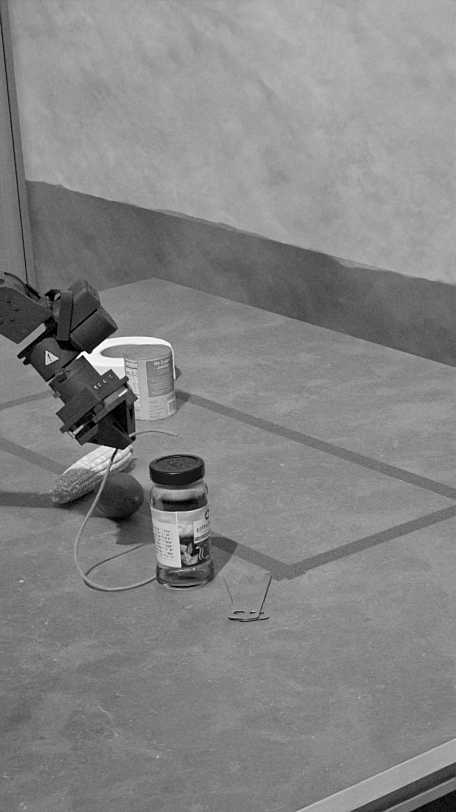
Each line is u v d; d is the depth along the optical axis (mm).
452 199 3215
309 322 3603
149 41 3787
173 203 3857
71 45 4009
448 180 3211
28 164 4261
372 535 2581
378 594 2407
